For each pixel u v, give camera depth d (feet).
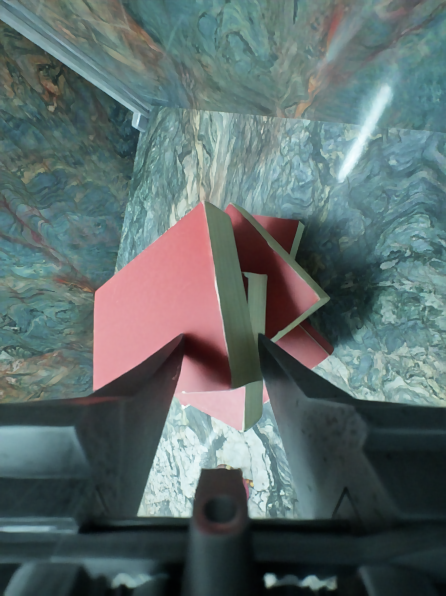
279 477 0.971
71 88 0.951
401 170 0.627
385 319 0.687
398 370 0.683
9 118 0.860
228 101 0.828
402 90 0.496
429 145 0.590
